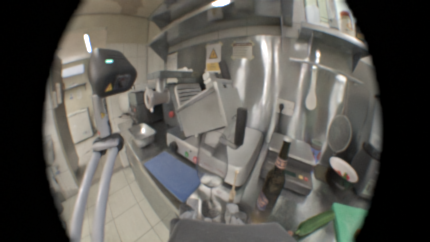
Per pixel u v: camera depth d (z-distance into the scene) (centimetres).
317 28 27.3
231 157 42.7
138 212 97.2
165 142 68.4
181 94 48.0
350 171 26.4
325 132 47.4
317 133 51.3
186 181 42.0
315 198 29.7
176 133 58.0
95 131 264.9
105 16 69.7
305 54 45.1
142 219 91.4
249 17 50.1
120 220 80.0
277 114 66.5
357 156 26.4
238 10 45.1
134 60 136.1
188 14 54.6
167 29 69.0
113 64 10.4
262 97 70.2
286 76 56.8
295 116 59.1
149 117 90.6
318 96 46.6
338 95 37.1
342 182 24.2
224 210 32.1
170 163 50.7
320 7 66.1
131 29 113.1
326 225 18.4
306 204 28.8
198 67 95.7
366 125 24.0
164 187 38.3
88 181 9.2
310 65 45.1
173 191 36.7
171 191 36.6
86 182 8.8
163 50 111.7
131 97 84.3
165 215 60.4
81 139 190.9
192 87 54.1
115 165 155.1
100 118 13.9
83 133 196.2
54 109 45.6
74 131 165.8
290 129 63.0
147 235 77.8
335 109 40.3
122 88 14.2
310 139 55.1
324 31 25.4
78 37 76.8
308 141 56.2
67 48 72.3
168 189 37.5
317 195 30.5
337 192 26.0
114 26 88.6
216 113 33.5
